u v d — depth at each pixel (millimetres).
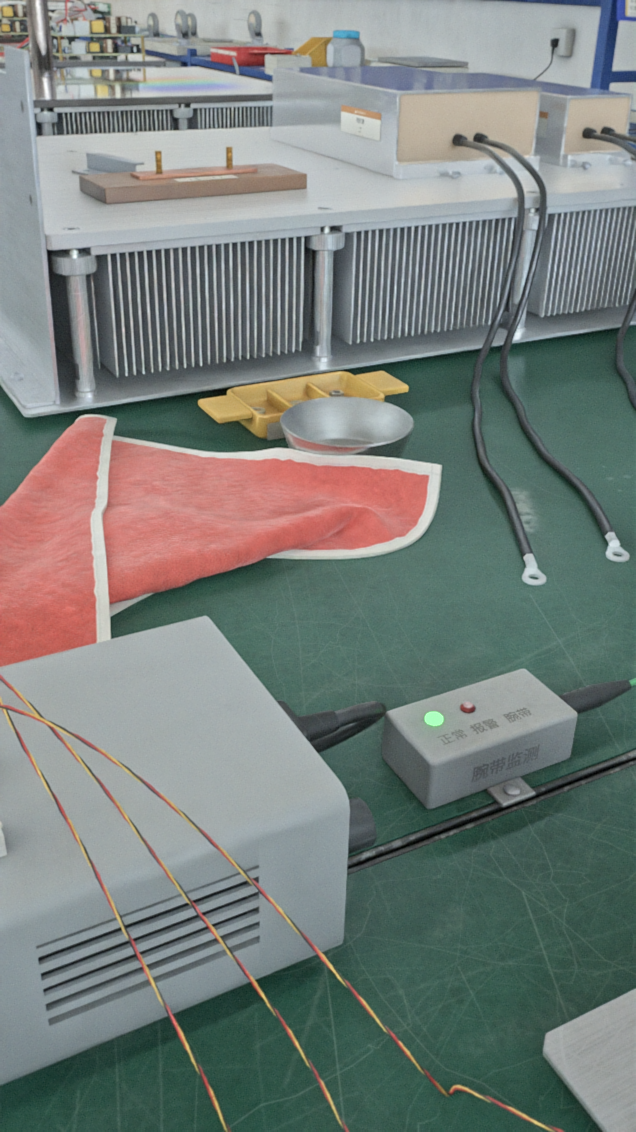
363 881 368
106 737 316
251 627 509
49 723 251
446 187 865
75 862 272
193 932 305
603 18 2789
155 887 276
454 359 871
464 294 866
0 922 258
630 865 377
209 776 302
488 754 400
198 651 357
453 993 328
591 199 872
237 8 6010
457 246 839
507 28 4046
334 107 960
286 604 528
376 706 402
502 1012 323
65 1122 289
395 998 326
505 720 410
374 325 844
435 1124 291
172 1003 301
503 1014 322
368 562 567
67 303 755
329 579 551
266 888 298
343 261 813
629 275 941
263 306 781
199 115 1484
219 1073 303
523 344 911
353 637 503
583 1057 299
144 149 1009
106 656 353
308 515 573
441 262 841
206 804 292
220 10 6209
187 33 5345
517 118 933
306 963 337
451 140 912
